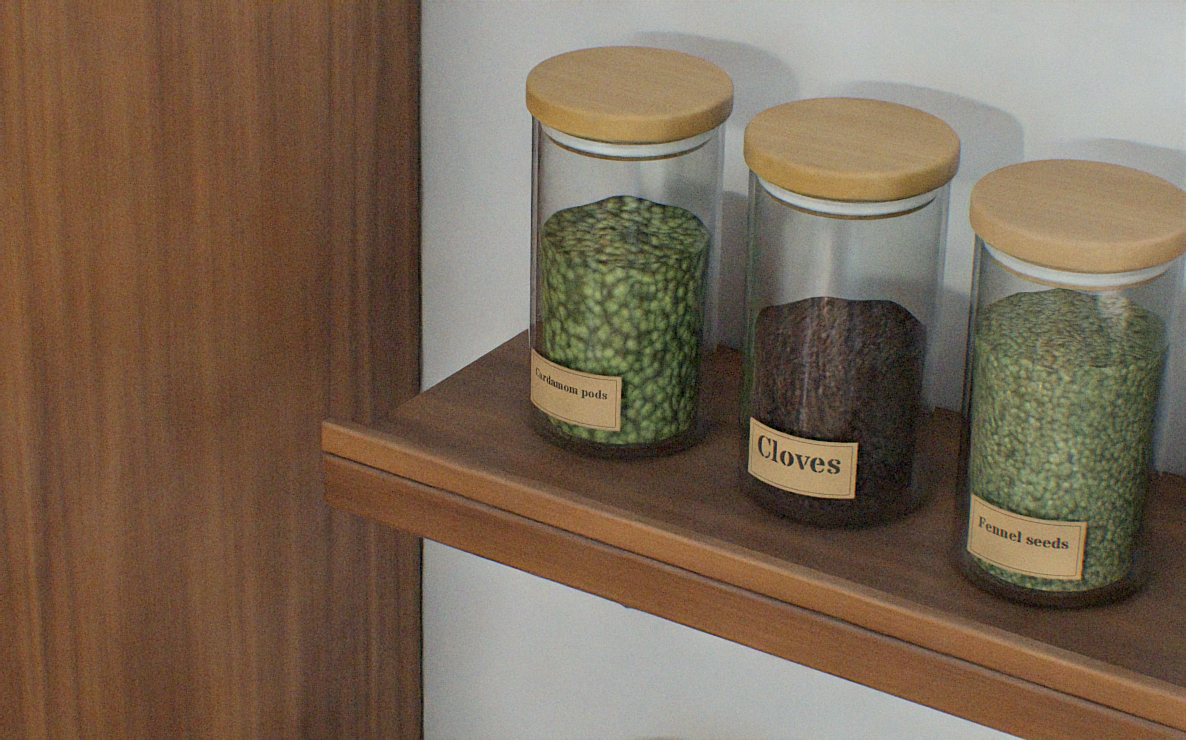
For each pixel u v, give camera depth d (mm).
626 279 1066
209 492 1173
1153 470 1004
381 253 1232
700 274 1084
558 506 1045
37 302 1058
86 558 1117
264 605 1224
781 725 1243
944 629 974
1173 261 963
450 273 1255
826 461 1040
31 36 1021
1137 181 991
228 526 1189
